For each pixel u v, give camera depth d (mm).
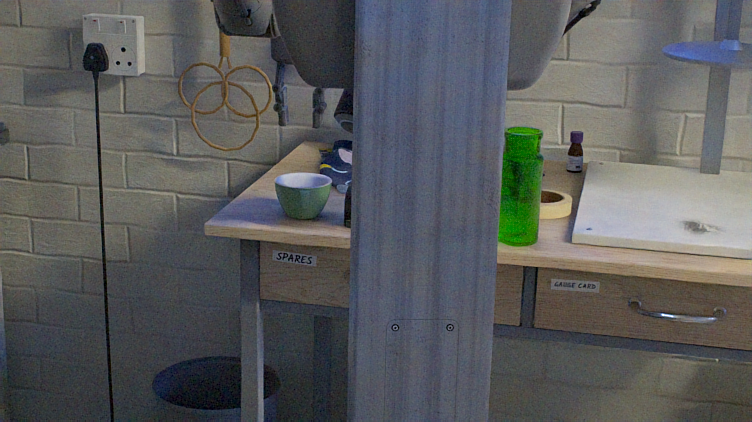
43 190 2727
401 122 1086
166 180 2654
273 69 2531
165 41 2566
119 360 2805
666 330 1916
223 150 2560
